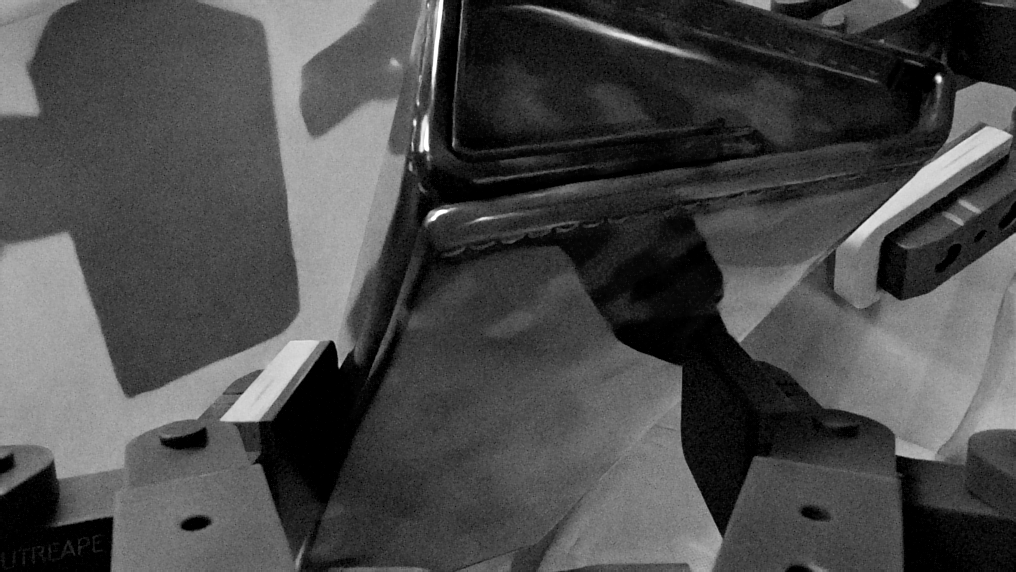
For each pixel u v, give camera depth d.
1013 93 0.868
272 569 0.058
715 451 0.116
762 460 0.073
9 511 0.082
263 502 0.068
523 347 0.100
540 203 0.077
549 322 0.098
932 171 0.151
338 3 0.355
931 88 0.113
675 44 0.105
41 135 0.265
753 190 0.092
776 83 0.107
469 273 0.079
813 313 0.517
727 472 0.109
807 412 0.097
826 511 0.065
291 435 0.109
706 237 0.097
